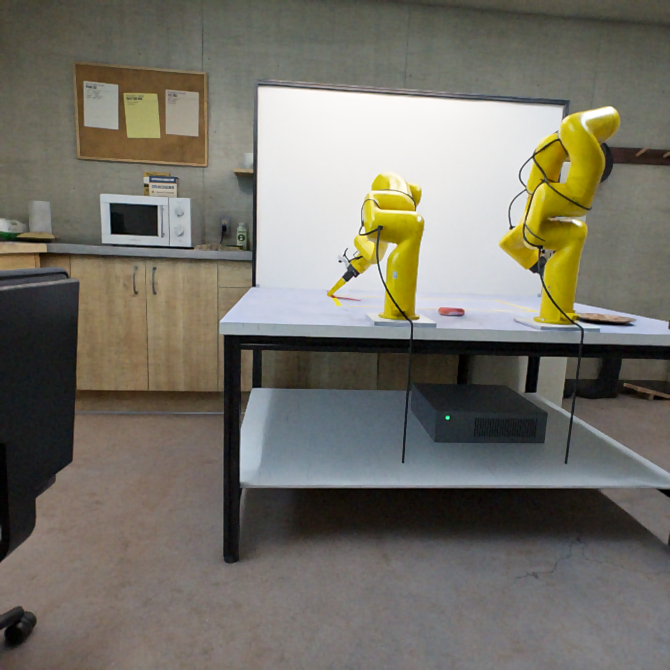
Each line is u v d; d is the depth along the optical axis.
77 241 3.083
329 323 1.432
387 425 2.087
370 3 2.997
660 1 2.895
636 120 3.276
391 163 2.452
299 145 2.402
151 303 2.624
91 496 1.884
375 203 1.487
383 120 2.413
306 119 2.383
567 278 1.495
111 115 2.960
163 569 1.485
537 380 2.664
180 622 1.284
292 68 3.020
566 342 1.471
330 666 1.169
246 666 1.160
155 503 1.851
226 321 1.390
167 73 2.948
